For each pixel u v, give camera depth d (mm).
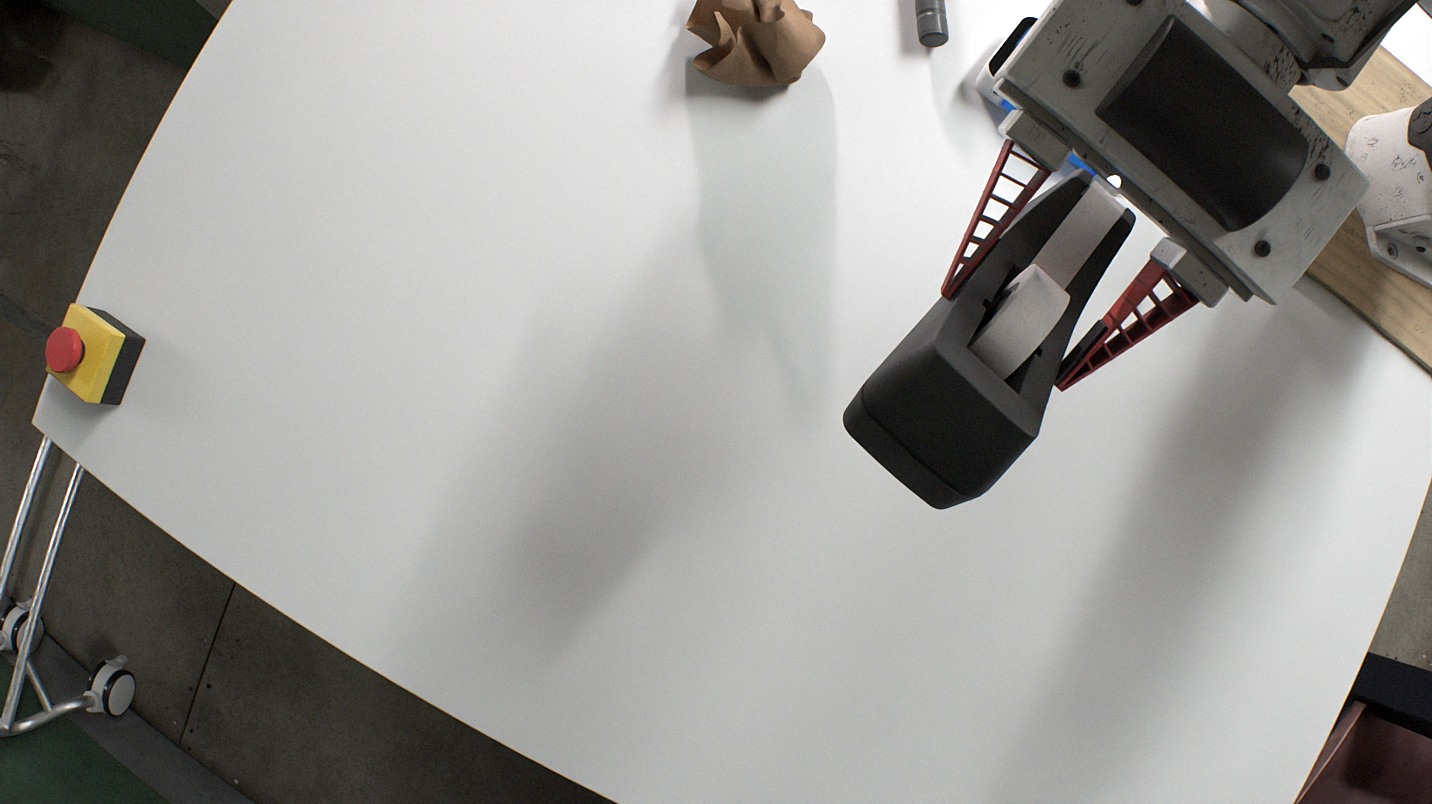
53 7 1537
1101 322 324
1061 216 364
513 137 669
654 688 654
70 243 1571
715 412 662
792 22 612
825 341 665
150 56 1588
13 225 1572
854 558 659
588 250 666
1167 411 665
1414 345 661
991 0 676
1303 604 660
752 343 664
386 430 659
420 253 665
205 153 667
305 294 663
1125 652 658
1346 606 660
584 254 666
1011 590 659
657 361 663
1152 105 250
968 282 335
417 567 656
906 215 669
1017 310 314
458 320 663
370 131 668
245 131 667
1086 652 658
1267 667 658
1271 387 667
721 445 661
